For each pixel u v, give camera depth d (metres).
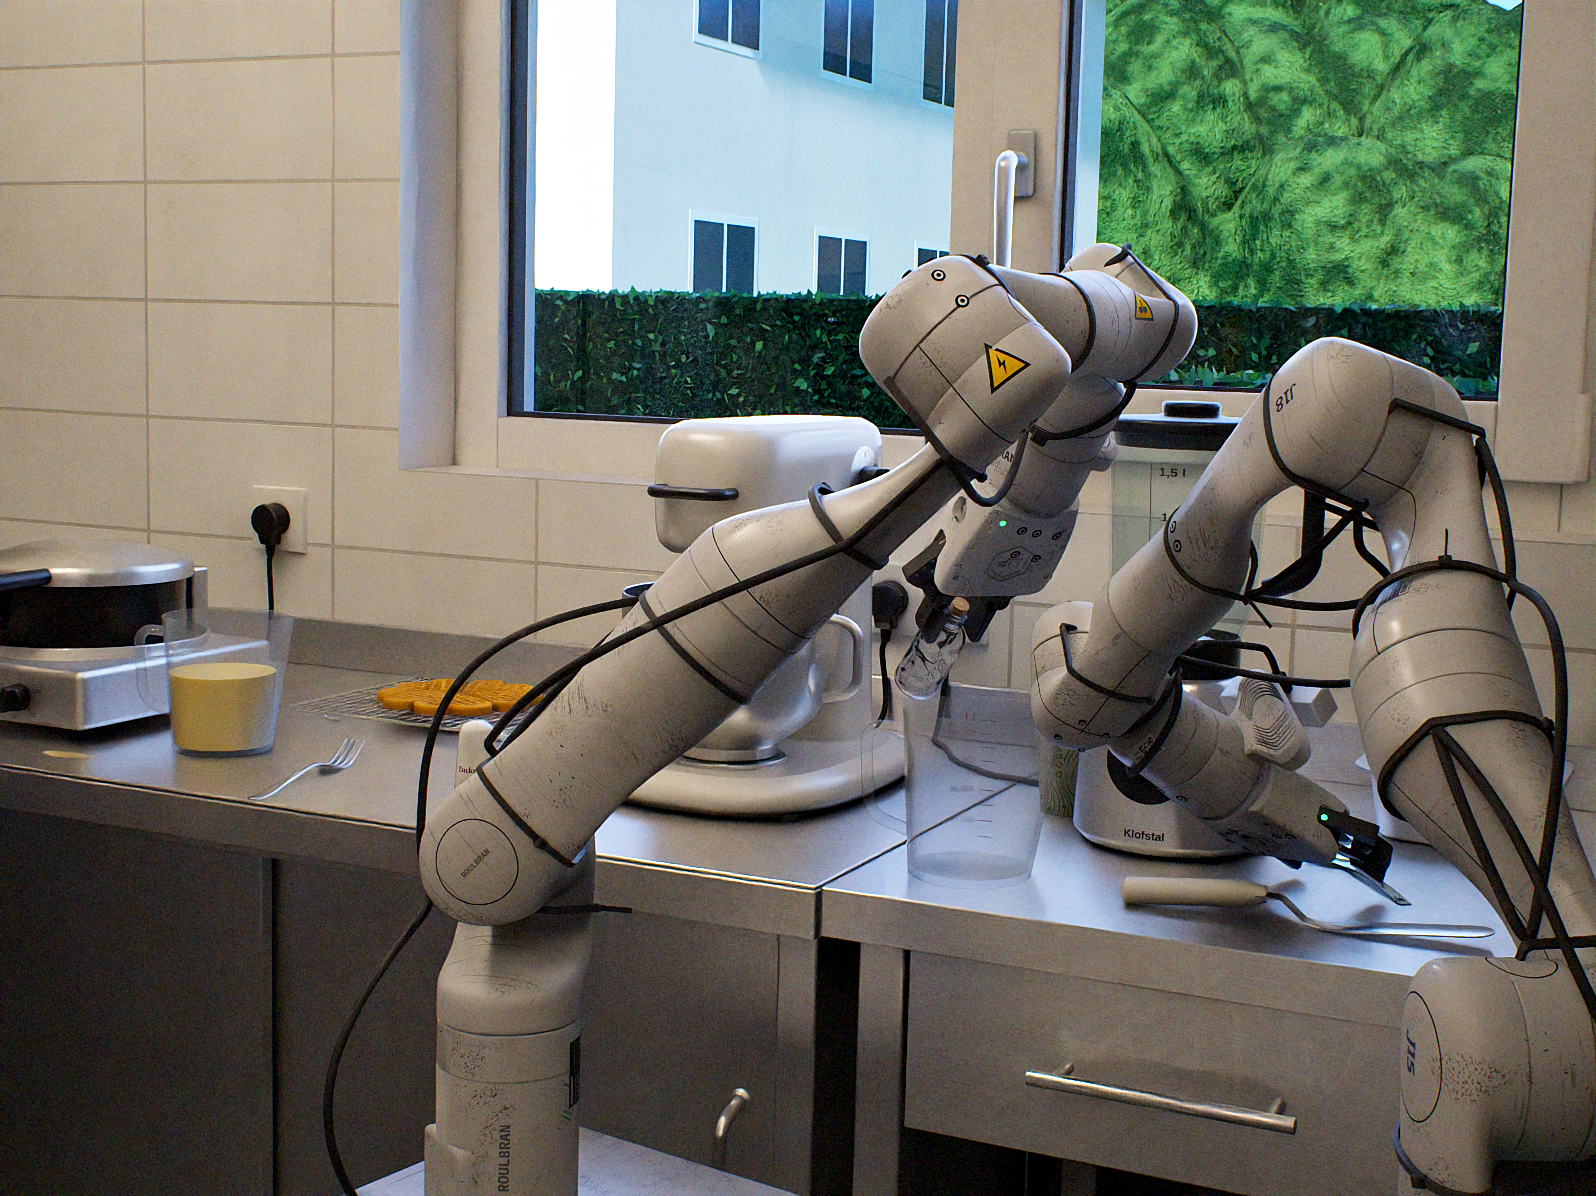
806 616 1.241
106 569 2.186
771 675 1.268
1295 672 2.122
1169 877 1.706
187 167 2.675
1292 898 1.651
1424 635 1.097
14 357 2.835
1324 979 1.481
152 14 2.676
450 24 2.604
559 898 1.357
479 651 2.530
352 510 2.614
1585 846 1.852
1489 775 1.044
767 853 1.749
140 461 2.756
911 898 1.621
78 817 1.983
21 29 2.773
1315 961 1.484
